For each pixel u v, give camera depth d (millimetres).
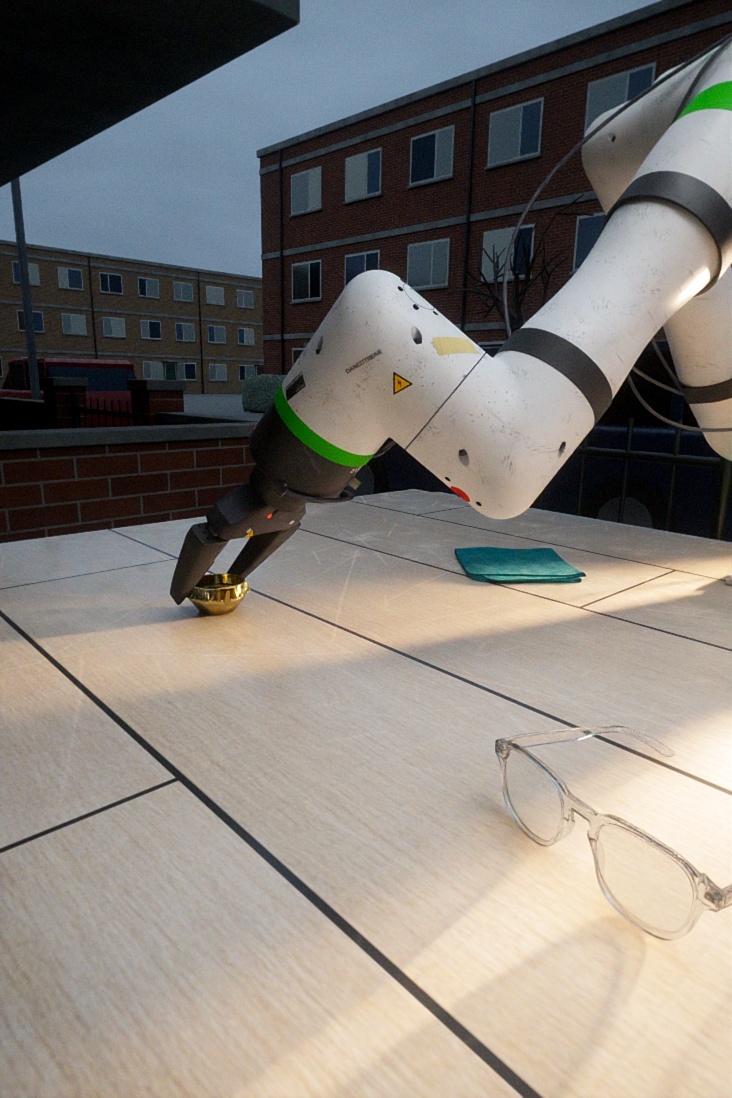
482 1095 237
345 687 552
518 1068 247
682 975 287
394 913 318
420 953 296
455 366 521
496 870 347
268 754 451
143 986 278
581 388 534
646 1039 259
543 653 629
